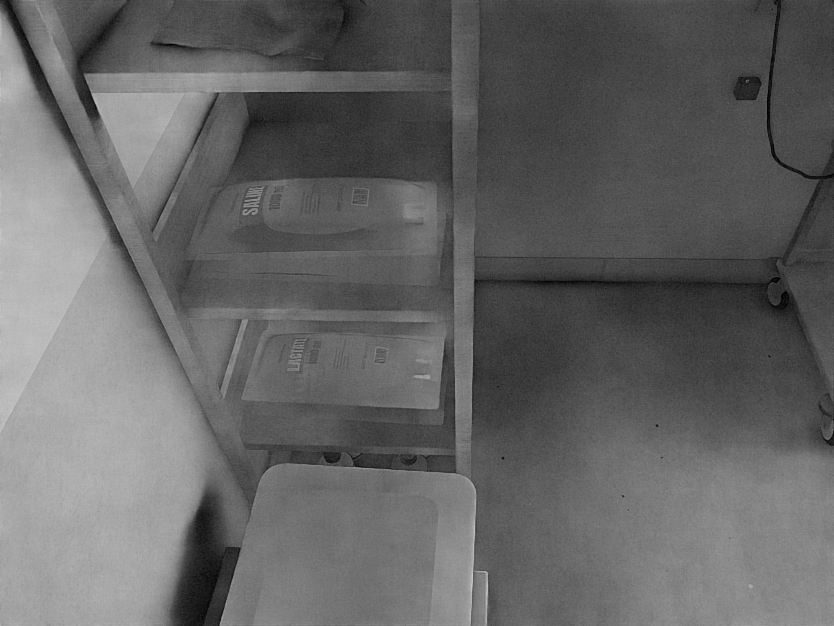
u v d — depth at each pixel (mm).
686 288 2190
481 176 1952
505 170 1932
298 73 674
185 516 1030
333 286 954
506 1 1589
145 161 887
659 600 1551
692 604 1543
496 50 1676
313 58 688
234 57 697
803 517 1669
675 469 1767
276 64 684
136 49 716
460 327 899
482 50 1678
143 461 894
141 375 885
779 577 1575
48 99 683
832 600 1537
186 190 967
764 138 1815
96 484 782
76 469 741
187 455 1034
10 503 635
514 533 1669
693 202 1979
